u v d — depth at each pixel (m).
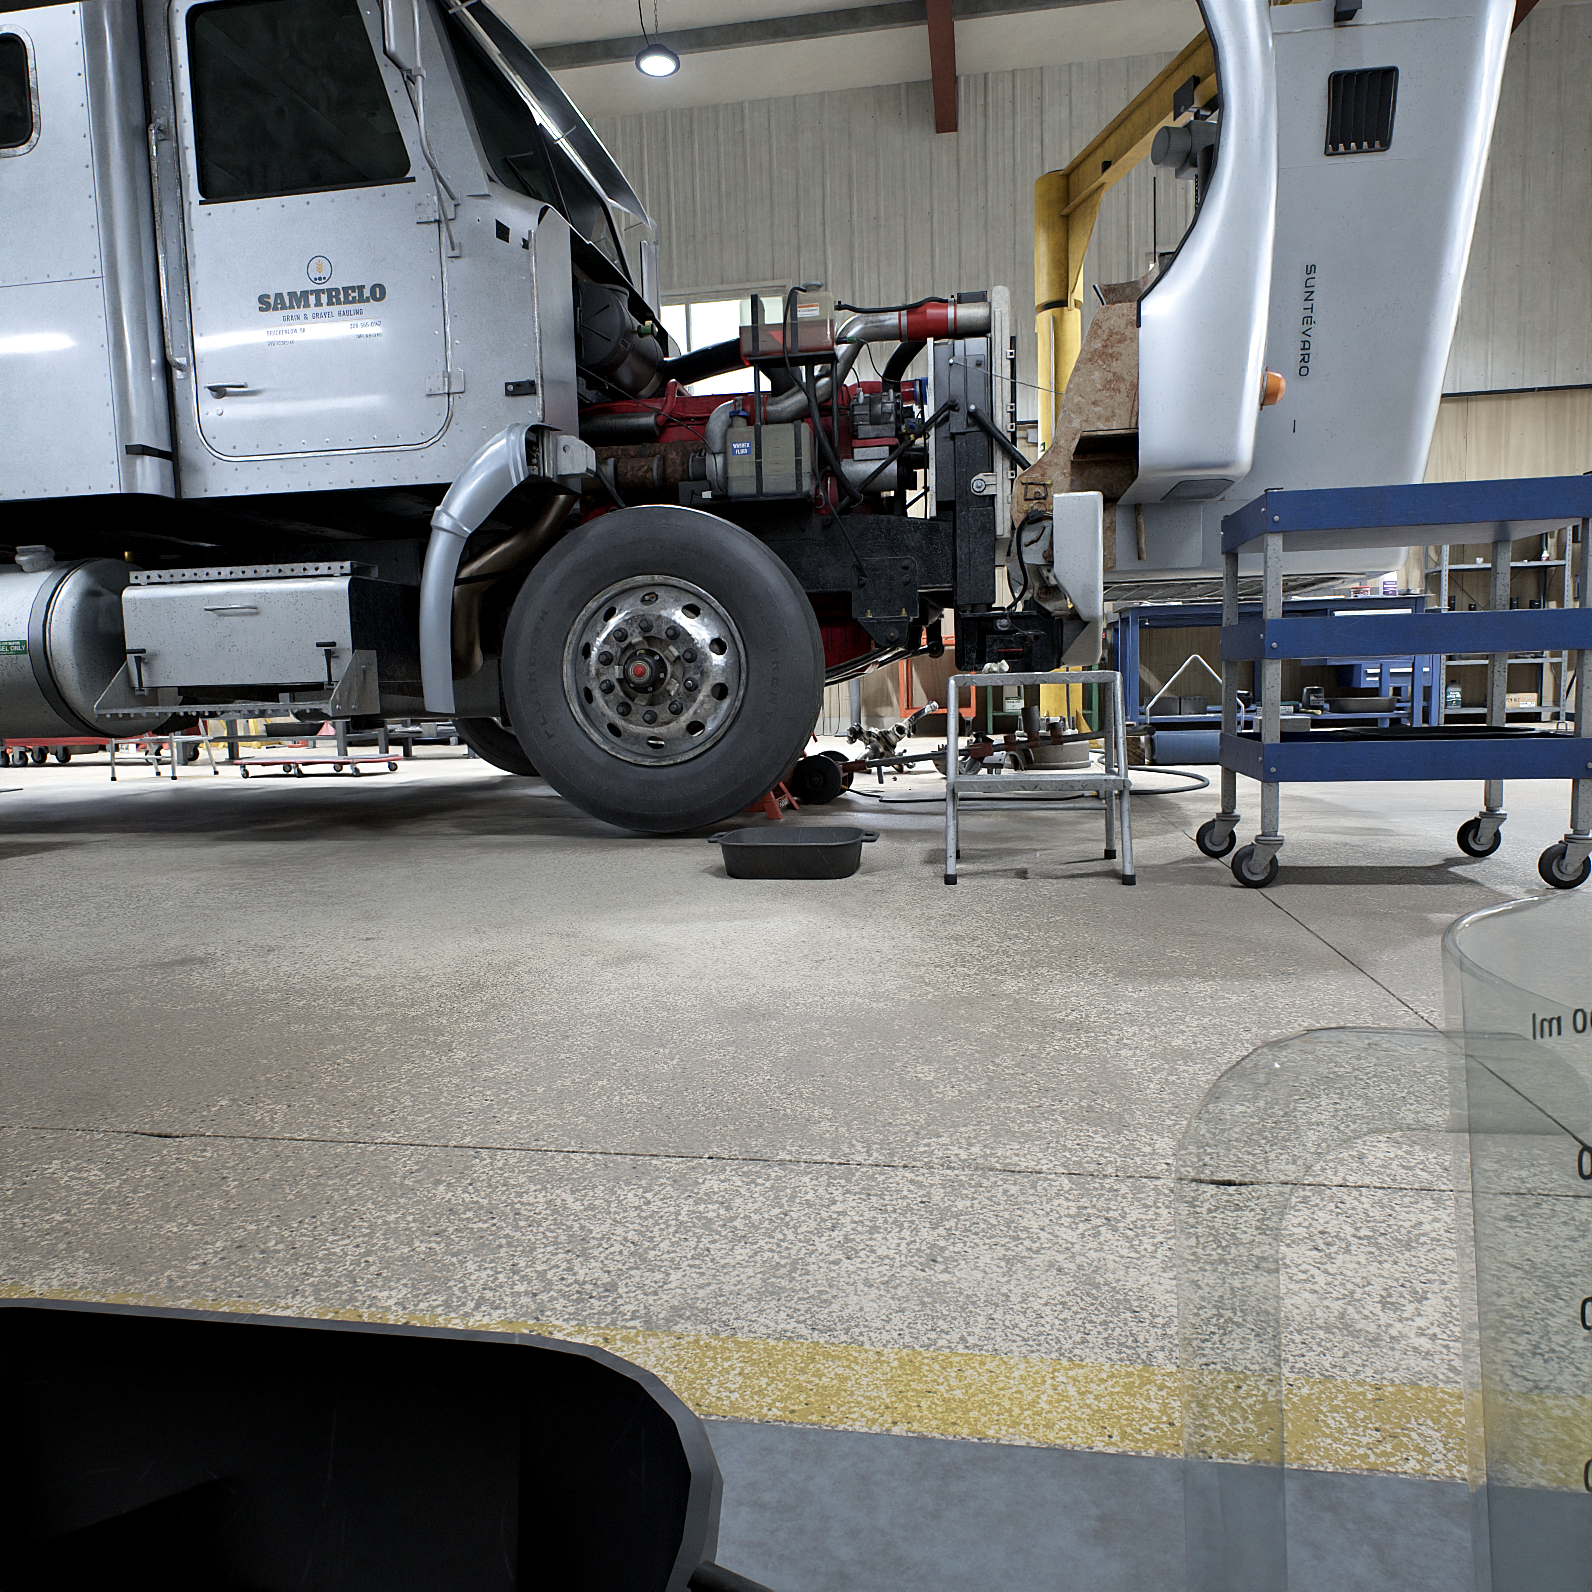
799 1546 0.411
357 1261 0.976
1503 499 2.335
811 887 2.665
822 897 2.540
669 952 2.063
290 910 2.564
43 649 3.768
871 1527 0.419
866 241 9.434
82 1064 1.524
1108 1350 0.818
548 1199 1.084
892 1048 1.495
